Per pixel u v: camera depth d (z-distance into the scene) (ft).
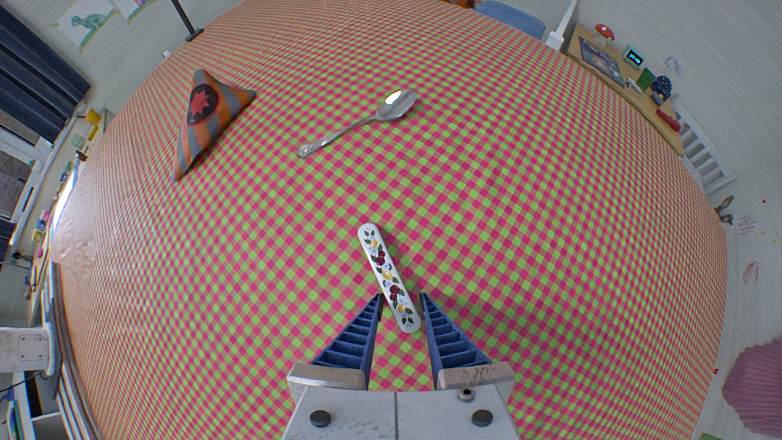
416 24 1.081
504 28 1.096
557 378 0.518
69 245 0.695
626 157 0.774
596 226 0.672
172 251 0.680
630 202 0.698
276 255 0.673
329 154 0.782
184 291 0.629
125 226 0.725
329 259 0.667
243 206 0.730
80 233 0.727
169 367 0.522
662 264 0.598
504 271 0.641
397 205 0.715
